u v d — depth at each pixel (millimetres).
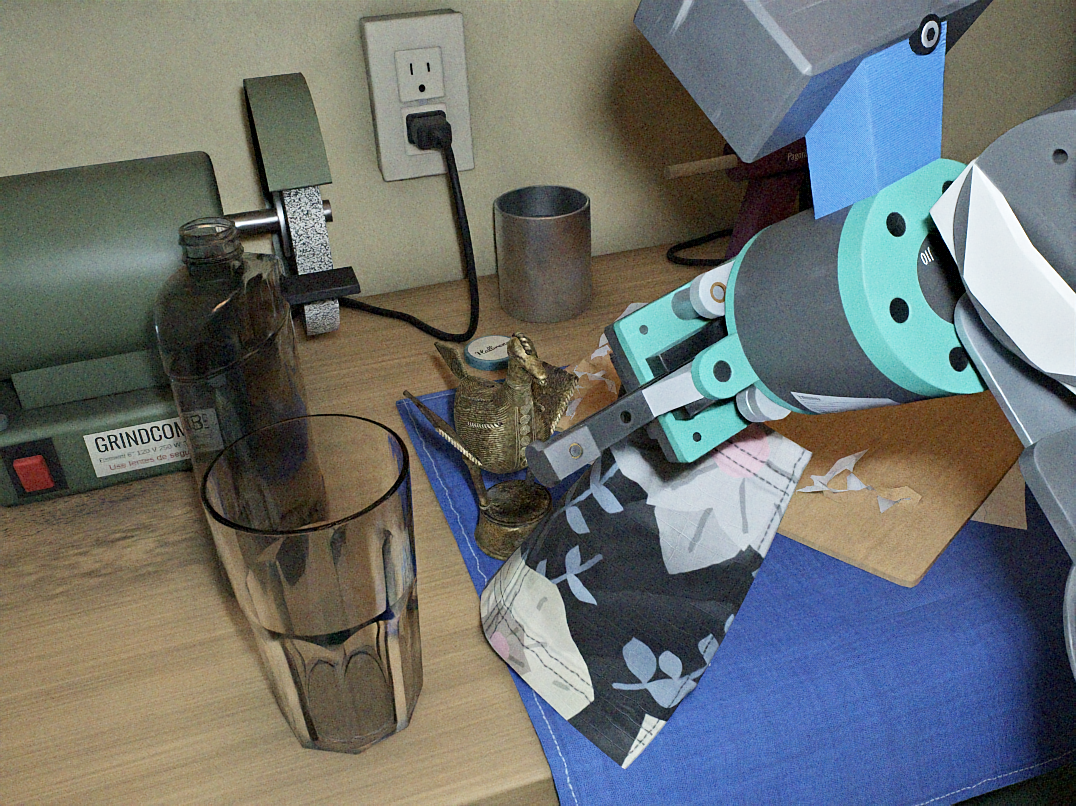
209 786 411
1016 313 195
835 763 434
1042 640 465
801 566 509
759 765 424
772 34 198
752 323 256
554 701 429
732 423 291
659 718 410
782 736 429
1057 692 463
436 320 771
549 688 431
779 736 428
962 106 919
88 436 573
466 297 804
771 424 613
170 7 669
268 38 698
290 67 712
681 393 263
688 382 261
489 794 404
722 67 213
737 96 214
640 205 860
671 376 267
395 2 714
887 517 532
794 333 243
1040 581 488
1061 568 496
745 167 765
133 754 426
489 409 483
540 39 761
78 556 542
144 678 464
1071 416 217
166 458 596
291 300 530
